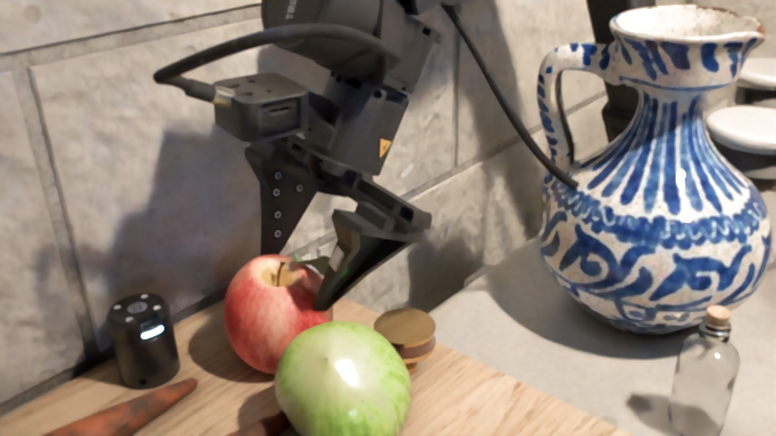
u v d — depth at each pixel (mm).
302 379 417
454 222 863
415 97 736
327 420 406
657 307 554
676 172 556
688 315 557
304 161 476
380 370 421
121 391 498
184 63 367
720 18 572
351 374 411
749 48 520
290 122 429
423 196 797
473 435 454
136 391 498
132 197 513
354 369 414
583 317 654
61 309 494
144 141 508
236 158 577
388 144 481
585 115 1067
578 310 664
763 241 559
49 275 481
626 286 555
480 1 777
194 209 558
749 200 563
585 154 1106
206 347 542
